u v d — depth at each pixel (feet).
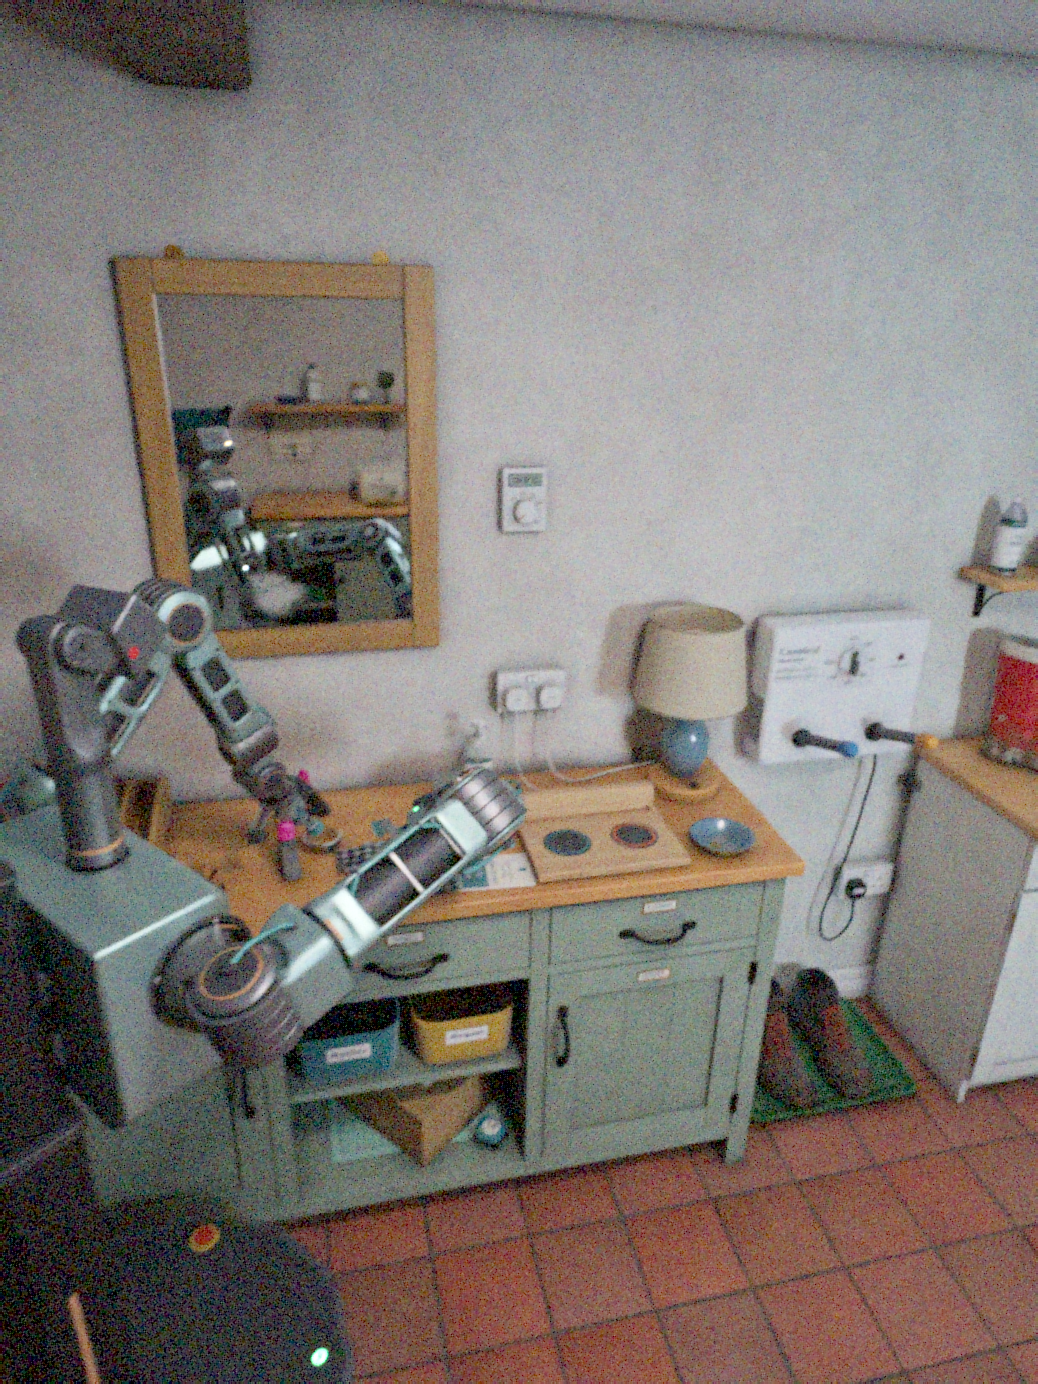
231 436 5.382
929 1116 7.169
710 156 5.419
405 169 5.092
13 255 4.840
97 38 4.573
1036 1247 6.170
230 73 4.438
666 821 6.079
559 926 5.518
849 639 6.567
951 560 6.873
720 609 6.302
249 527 5.603
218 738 4.764
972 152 5.752
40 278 4.905
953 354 6.244
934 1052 7.518
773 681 6.562
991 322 6.216
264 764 4.919
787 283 5.807
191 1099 5.430
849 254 5.825
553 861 5.498
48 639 3.055
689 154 5.389
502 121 5.109
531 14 4.946
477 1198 6.429
